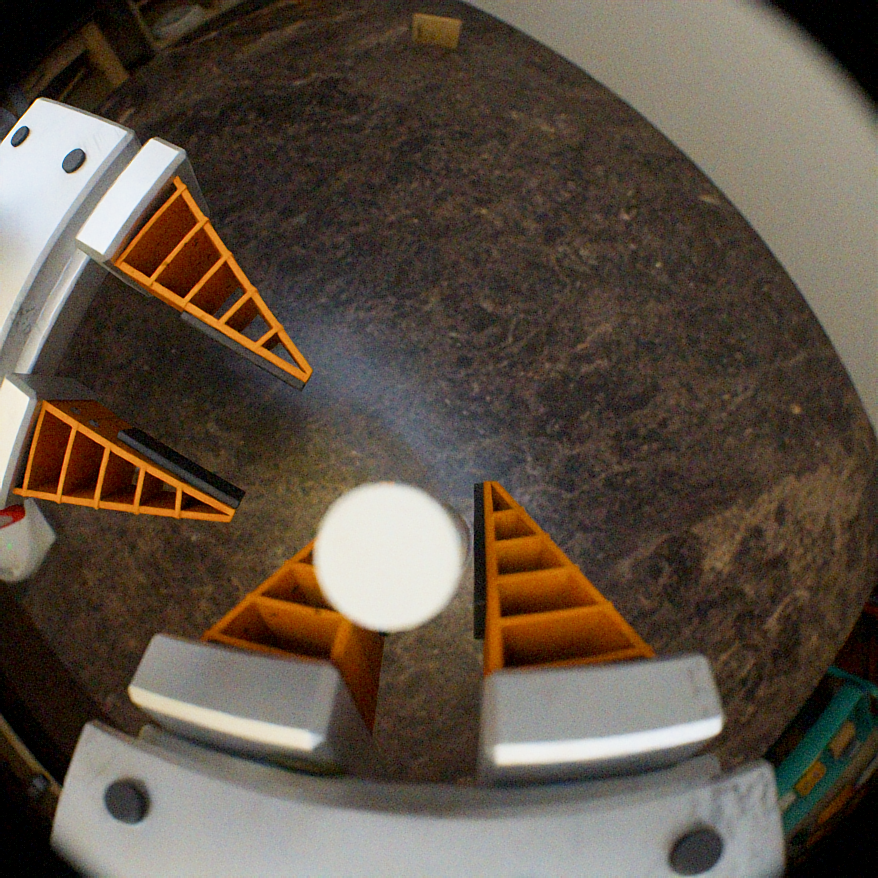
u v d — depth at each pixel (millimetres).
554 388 469
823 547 495
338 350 454
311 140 458
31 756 821
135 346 438
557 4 390
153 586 432
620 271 479
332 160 459
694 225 490
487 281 467
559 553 70
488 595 62
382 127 465
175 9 973
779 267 501
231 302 448
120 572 429
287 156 456
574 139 482
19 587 398
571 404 470
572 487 467
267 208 453
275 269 452
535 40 486
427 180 466
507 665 64
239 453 445
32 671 1054
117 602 427
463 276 465
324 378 453
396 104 467
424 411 459
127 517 432
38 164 53
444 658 453
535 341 469
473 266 467
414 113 468
